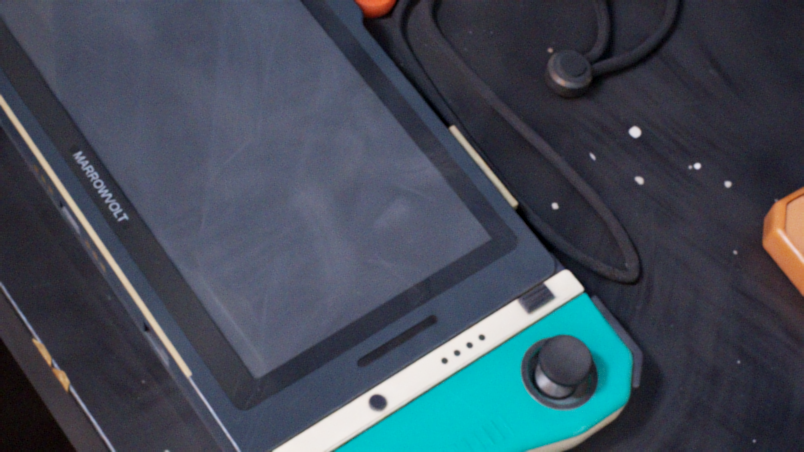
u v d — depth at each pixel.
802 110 0.448
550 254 0.393
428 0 0.444
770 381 0.400
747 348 0.404
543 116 0.433
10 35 0.403
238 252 0.381
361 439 0.359
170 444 0.367
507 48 0.444
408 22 0.444
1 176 0.398
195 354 0.364
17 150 0.402
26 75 0.397
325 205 0.392
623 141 0.433
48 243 0.390
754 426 0.392
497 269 0.388
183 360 0.363
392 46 0.438
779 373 0.402
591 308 0.386
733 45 0.457
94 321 0.380
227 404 0.358
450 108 0.430
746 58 0.456
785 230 0.413
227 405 0.358
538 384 0.376
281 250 0.383
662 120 0.439
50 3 0.412
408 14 0.445
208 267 0.378
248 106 0.404
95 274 0.387
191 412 0.372
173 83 0.404
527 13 0.452
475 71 0.438
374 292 0.381
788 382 0.401
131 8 0.415
